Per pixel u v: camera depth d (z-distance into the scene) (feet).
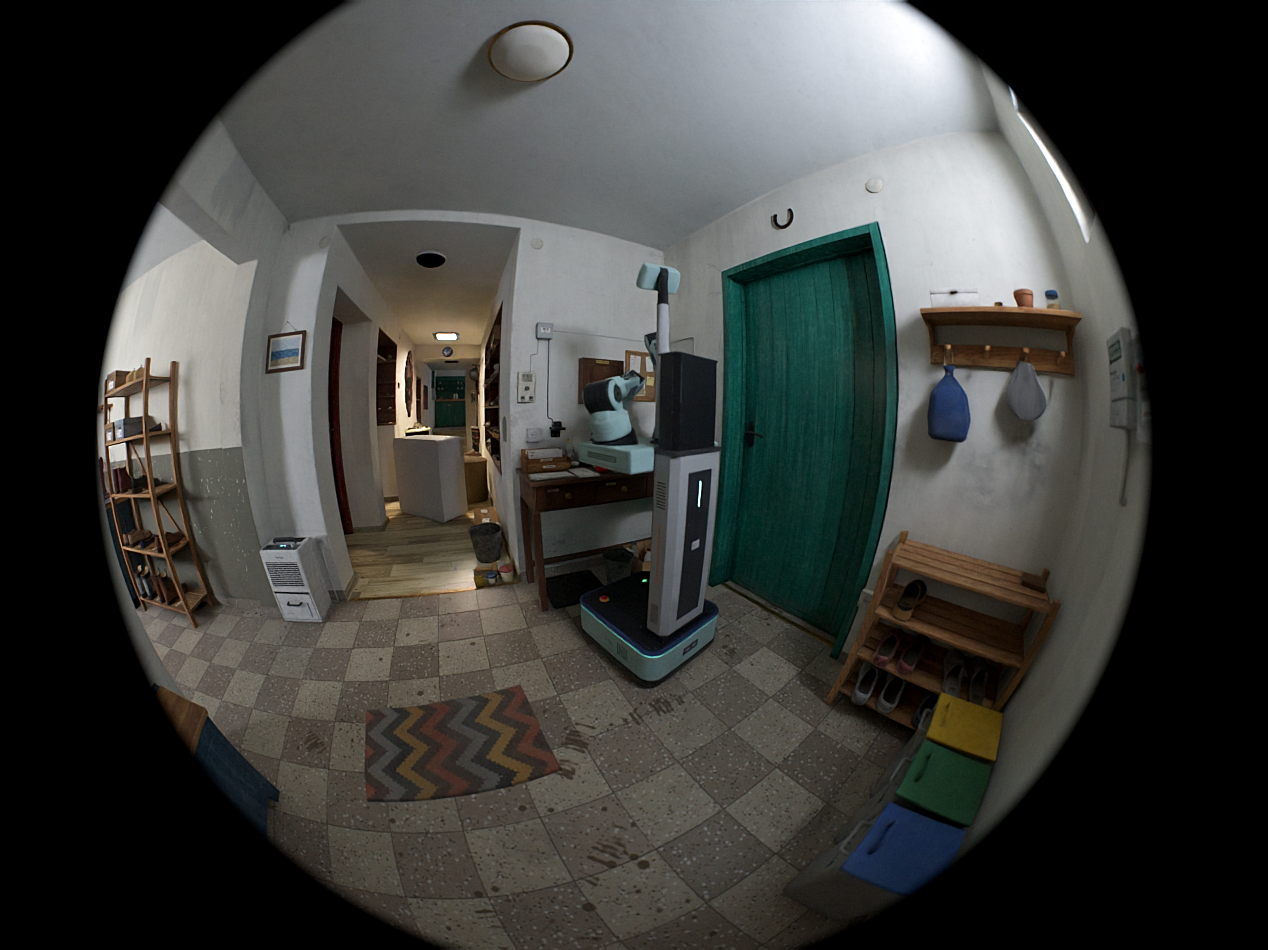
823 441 4.492
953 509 2.309
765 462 5.600
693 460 3.436
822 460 4.524
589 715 3.070
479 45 1.065
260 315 2.725
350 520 7.312
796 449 4.975
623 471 3.331
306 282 3.291
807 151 2.721
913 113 1.026
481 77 1.590
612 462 3.460
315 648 2.810
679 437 3.314
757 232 4.517
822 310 4.207
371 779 1.276
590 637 4.346
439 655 3.733
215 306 1.799
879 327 3.391
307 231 2.965
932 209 1.822
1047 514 1.092
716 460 3.755
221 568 2.288
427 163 2.954
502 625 4.785
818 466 4.595
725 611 5.361
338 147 1.699
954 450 2.314
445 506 9.180
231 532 2.553
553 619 5.127
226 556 2.417
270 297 2.870
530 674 3.718
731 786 1.905
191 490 1.851
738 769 2.119
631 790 1.979
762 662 3.880
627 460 3.260
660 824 1.531
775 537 5.407
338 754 1.349
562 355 6.218
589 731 2.809
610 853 1.185
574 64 1.658
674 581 3.511
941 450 2.473
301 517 3.845
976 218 1.307
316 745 1.262
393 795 1.221
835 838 0.805
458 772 1.863
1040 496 1.211
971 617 1.727
